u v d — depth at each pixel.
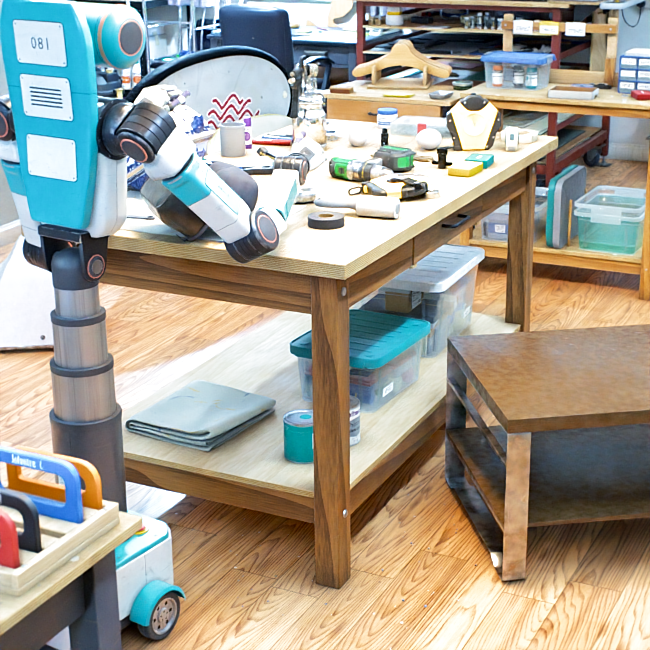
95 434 2.949
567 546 3.458
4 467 3.959
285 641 3.048
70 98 2.705
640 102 5.222
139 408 3.738
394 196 3.456
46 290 4.830
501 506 3.325
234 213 2.827
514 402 3.240
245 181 3.084
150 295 5.550
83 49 2.645
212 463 3.385
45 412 4.359
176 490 3.420
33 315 4.855
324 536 3.234
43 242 2.884
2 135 2.908
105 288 5.651
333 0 8.520
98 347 2.921
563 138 7.455
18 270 4.804
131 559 2.990
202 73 5.907
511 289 4.361
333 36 7.969
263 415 3.654
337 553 3.231
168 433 3.512
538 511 3.297
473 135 4.059
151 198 3.094
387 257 3.287
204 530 3.566
